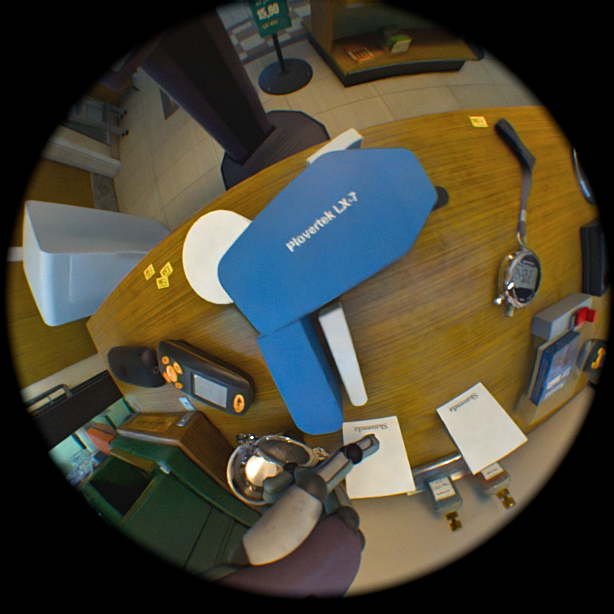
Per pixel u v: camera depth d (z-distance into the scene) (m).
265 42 0.659
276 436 0.150
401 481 0.103
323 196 0.091
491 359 0.135
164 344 0.148
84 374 0.531
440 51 0.442
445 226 0.117
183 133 0.903
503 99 0.538
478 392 0.136
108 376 0.228
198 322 0.162
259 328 0.112
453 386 0.146
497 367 0.136
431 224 0.119
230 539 0.115
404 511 0.164
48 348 0.387
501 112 0.078
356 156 0.083
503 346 0.130
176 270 0.152
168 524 0.079
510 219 0.104
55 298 0.329
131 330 0.182
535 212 0.096
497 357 0.133
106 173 0.927
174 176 0.986
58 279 0.321
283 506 0.059
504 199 0.101
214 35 0.174
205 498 0.130
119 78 0.072
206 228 0.104
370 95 0.734
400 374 0.149
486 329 0.129
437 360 0.142
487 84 0.532
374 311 0.139
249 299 0.108
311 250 0.098
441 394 0.150
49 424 0.094
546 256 0.103
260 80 0.753
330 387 0.121
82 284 0.427
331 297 0.103
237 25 0.597
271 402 0.173
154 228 0.927
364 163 0.084
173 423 0.176
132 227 0.744
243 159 0.680
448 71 0.574
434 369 0.144
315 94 0.772
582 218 0.079
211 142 0.910
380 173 0.084
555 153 0.072
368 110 0.767
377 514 0.177
